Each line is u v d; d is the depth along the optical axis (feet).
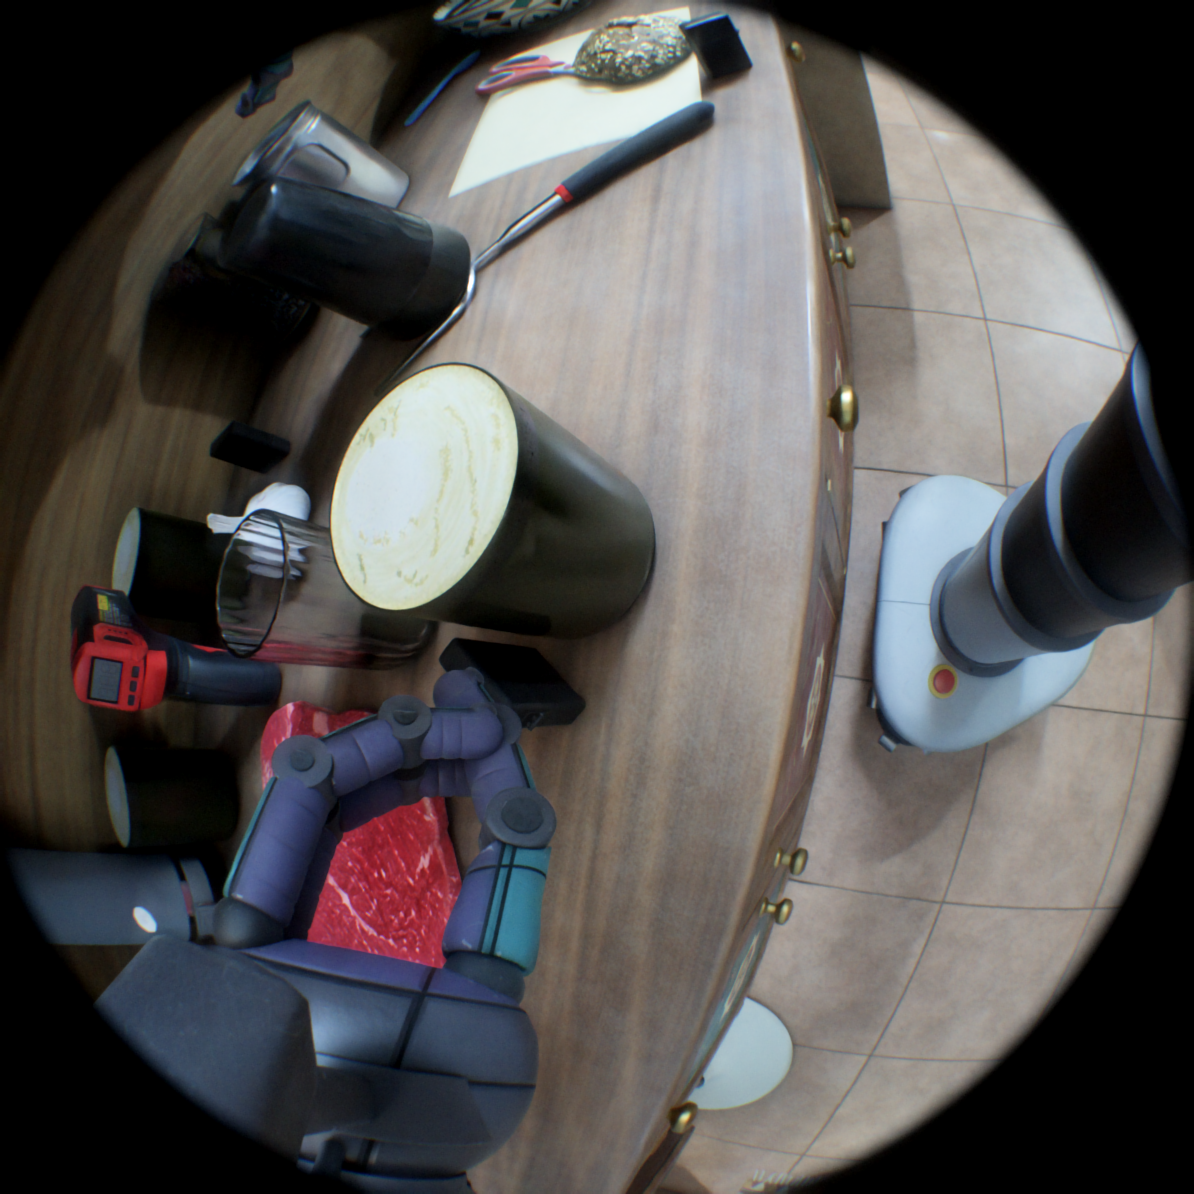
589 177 0.896
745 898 0.665
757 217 0.760
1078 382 2.435
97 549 1.078
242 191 1.157
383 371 1.138
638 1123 0.643
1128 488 0.489
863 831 2.979
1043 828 2.346
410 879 0.850
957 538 2.225
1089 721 2.290
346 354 1.230
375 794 0.351
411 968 0.229
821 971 2.901
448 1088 0.171
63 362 0.856
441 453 0.535
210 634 1.386
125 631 0.852
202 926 1.058
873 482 3.225
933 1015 2.402
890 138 3.157
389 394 0.586
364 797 0.346
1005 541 1.193
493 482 0.497
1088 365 2.373
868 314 3.296
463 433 0.524
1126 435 0.457
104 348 0.961
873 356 3.269
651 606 0.777
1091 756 2.241
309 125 0.909
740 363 0.754
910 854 2.797
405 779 0.363
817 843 3.109
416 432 0.557
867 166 2.809
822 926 2.975
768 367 0.733
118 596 0.952
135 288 0.982
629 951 0.717
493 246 1.004
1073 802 2.257
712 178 0.810
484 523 0.495
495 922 0.271
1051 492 0.808
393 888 0.863
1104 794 2.128
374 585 0.554
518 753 0.374
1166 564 0.464
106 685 0.773
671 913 0.699
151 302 1.046
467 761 0.372
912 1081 2.288
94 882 0.860
